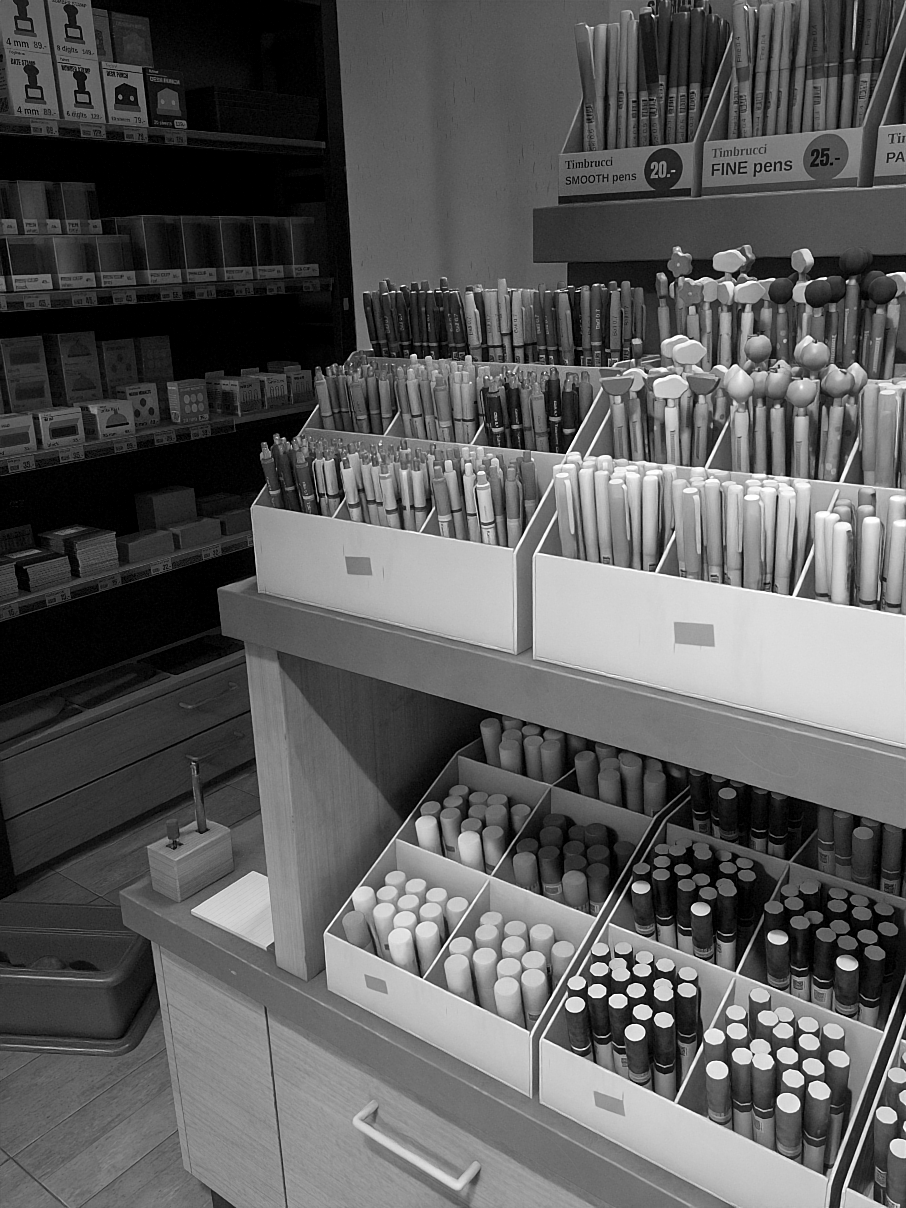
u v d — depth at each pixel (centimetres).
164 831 258.7
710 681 74.4
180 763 266.9
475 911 110.7
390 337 103.1
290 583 99.1
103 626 269.4
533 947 105.5
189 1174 161.4
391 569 90.5
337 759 113.6
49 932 202.7
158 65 253.6
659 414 81.6
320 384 99.7
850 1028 89.8
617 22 101.4
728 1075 84.3
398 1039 107.5
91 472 258.8
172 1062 142.6
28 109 208.9
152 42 251.2
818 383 73.9
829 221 83.6
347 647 94.9
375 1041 108.9
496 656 84.5
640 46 93.9
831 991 94.0
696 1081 92.1
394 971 107.0
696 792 109.5
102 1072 182.2
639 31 93.7
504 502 85.5
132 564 248.1
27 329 239.2
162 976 137.7
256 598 101.0
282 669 104.5
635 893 99.1
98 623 268.1
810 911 94.9
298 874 111.9
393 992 108.0
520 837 115.5
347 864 118.2
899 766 66.4
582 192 98.2
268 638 101.5
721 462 80.7
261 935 123.7
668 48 93.0
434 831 117.3
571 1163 95.5
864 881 98.7
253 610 101.7
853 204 82.2
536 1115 97.5
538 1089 100.1
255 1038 127.6
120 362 249.4
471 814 118.9
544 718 83.1
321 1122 123.7
